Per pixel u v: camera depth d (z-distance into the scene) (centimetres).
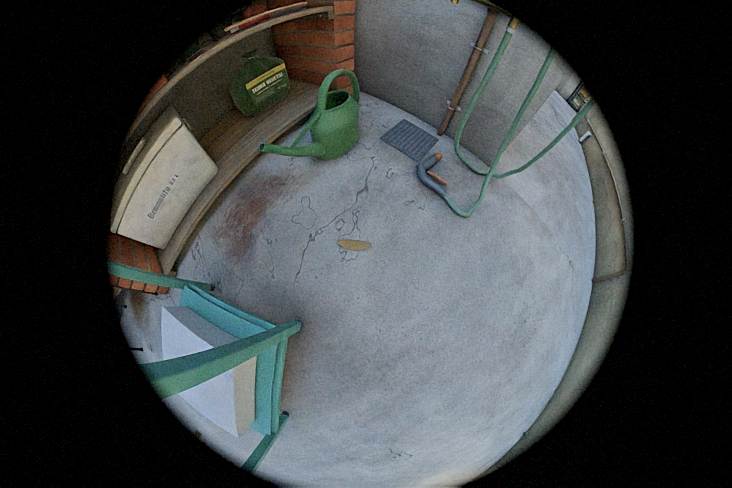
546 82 23.0
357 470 31.0
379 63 57.2
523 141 78.5
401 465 32.4
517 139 78.0
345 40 44.1
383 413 41.4
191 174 42.0
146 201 27.9
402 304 51.8
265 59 43.3
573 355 43.6
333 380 44.3
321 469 29.8
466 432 37.5
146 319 38.4
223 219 55.6
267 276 51.6
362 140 67.1
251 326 33.9
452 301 52.6
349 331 49.0
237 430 17.2
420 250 56.5
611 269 41.7
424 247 56.8
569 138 99.2
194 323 27.0
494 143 57.5
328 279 52.7
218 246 52.8
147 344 34.0
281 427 30.6
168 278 28.2
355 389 43.8
